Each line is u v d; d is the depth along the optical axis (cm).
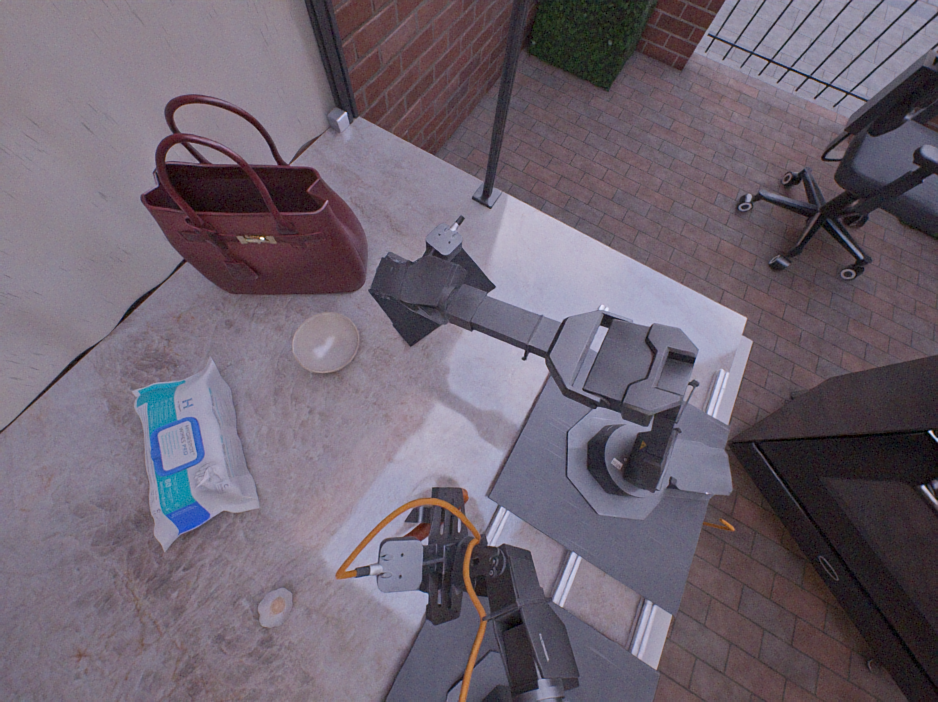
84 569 58.1
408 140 156.0
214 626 56.9
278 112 80.4
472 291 41.6
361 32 103.6
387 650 57.5
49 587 57.0
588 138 198.6
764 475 122.5
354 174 89.7
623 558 62.4
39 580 57.2
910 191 136.1
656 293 84.8
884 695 120.4
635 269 86.6
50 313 61.0
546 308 81.0
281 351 72.8
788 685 119.1
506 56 58.9
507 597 33.5
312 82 83.1
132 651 55.1
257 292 75.3
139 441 65.1
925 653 98.9
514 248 86.0
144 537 60.1
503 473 65.6
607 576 63.6
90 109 52.6
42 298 59.0
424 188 90.0
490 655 55.5
